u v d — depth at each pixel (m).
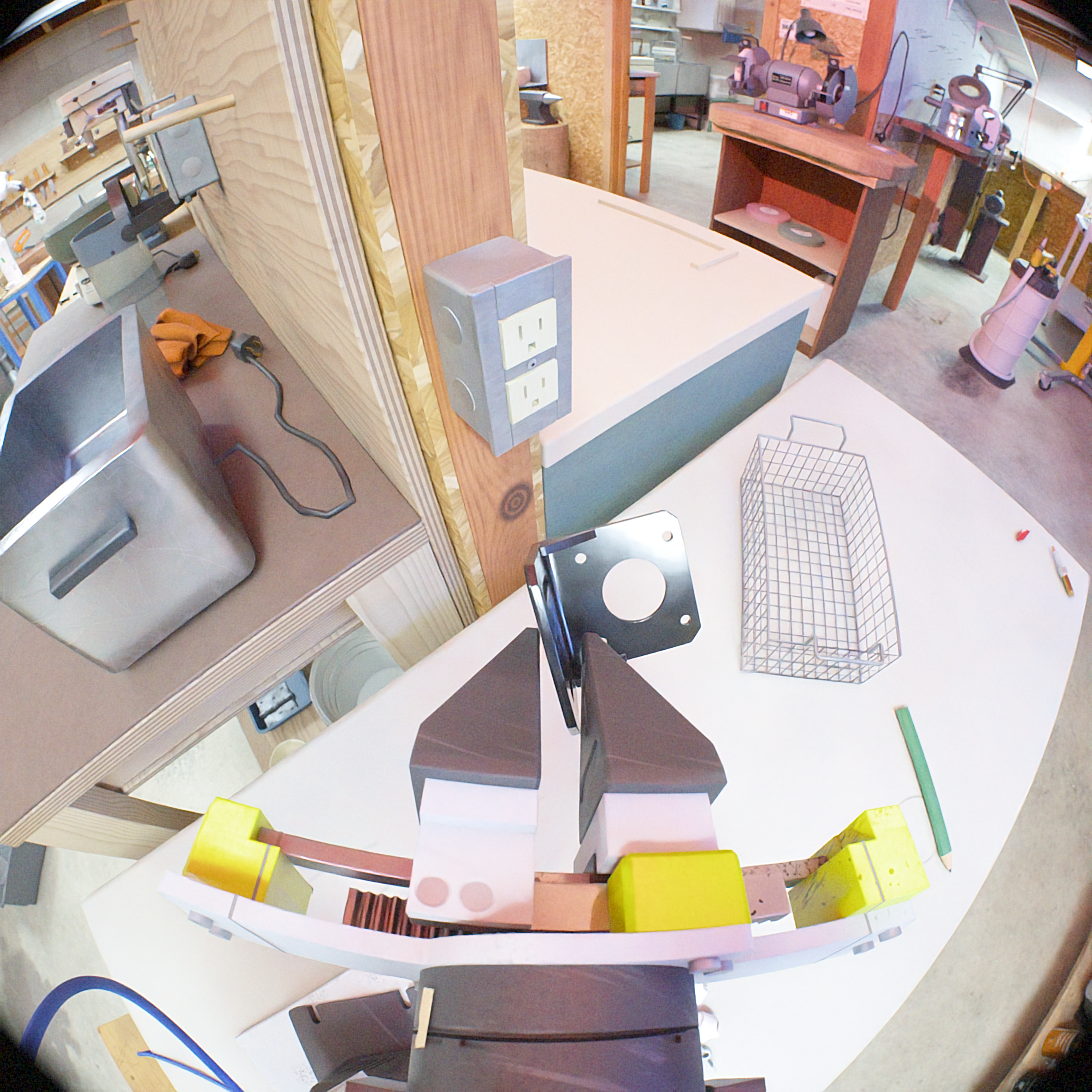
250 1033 0.231
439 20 0.140
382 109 0.160
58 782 0.265
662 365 0.477
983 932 0.691
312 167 0.177
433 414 0.313
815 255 1.590
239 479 0.440
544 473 0.454
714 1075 0.227
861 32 1.046
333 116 0.167
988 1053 0.467
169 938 0.278
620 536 0.172
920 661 0.413
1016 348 1.678
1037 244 2.809
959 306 2.286
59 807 0.275
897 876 0.075
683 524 0.514
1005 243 3.108
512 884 0.079
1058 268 2.491
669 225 0.674
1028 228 2.623
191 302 0.695
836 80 1.088
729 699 0.410
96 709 0.306
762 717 0.399
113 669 0.303
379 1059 0.221
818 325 1.838
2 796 0.245
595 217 0.707
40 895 0.731
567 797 0.371
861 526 0.462
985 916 0.715
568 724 0.126
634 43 3.727
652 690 0.123
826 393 0.633
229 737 1.085
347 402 0.398
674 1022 0.055
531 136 2.320
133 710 0.308
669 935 0.064
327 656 0.894
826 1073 0.210
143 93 1.757
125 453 0.229
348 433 0.466
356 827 0.356
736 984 0.274
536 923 0.076
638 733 0.106
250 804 0.361
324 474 0.437
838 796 0.353
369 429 0.381
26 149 1.379
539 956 0.060
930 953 0.255
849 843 0.092
